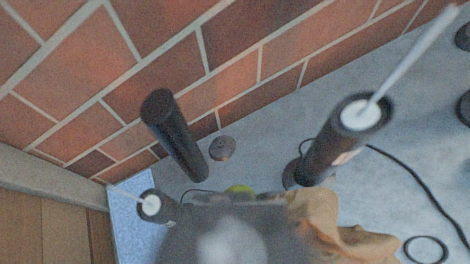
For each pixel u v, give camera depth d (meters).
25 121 0.291
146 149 0.435
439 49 0.270
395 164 0.268
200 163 0.320
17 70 0.227
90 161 0.422
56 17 0.193
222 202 0.066
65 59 0.229
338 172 0.294
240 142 0.366
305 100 0.331
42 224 0.354
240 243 0.051
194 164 0.307
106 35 0.218
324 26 0.276
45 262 0.337
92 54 0.232
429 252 0.240
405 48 0.286
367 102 0.164
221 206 0.064
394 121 0.277
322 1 0.245
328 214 0.222
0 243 0.284
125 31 0.219
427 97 0.267
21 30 0.195
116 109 0.314
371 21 0.288
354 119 0.165
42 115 0.289
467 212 0.233
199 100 0.343
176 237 0.059
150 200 0.239
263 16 0.243
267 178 0.335
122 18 0.208
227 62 0.288
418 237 0.244
